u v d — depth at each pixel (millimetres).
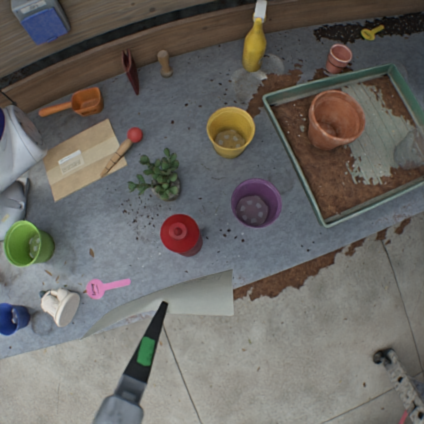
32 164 655
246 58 847
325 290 1621
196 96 887
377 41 940
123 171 844
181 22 781
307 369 1542
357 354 1553
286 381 1531
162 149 856
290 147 849
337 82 882
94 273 793
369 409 1489
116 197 831
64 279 789
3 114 541
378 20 960
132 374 245
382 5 898
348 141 719
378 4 889
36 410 1481
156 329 308
